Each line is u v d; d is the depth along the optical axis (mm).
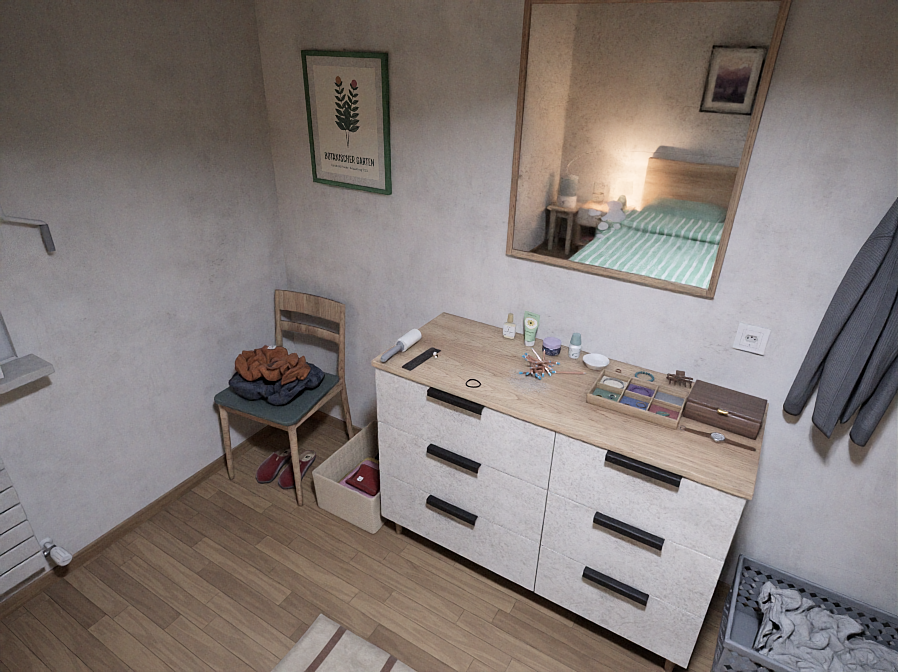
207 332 2428
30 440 1914
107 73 1825
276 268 2675
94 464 2136
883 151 1388
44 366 1773
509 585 2144
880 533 1742
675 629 1708
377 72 2026
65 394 1975
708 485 1465
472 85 1876
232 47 2182
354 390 2806
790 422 1756
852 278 1431
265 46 2268
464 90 1898
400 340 1989
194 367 2417
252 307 2610
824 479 1768
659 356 1898
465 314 2260
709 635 1979
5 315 1753
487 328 2183
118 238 1994
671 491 1530
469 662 1875
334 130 2229
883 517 1720
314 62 2152
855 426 1572
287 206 2554
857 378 1449
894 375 1438
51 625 1961
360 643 1919
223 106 2215
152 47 1925
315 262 2599
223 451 2686
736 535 2005
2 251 1702
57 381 1940
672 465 1491
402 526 2349
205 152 2199
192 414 2472
